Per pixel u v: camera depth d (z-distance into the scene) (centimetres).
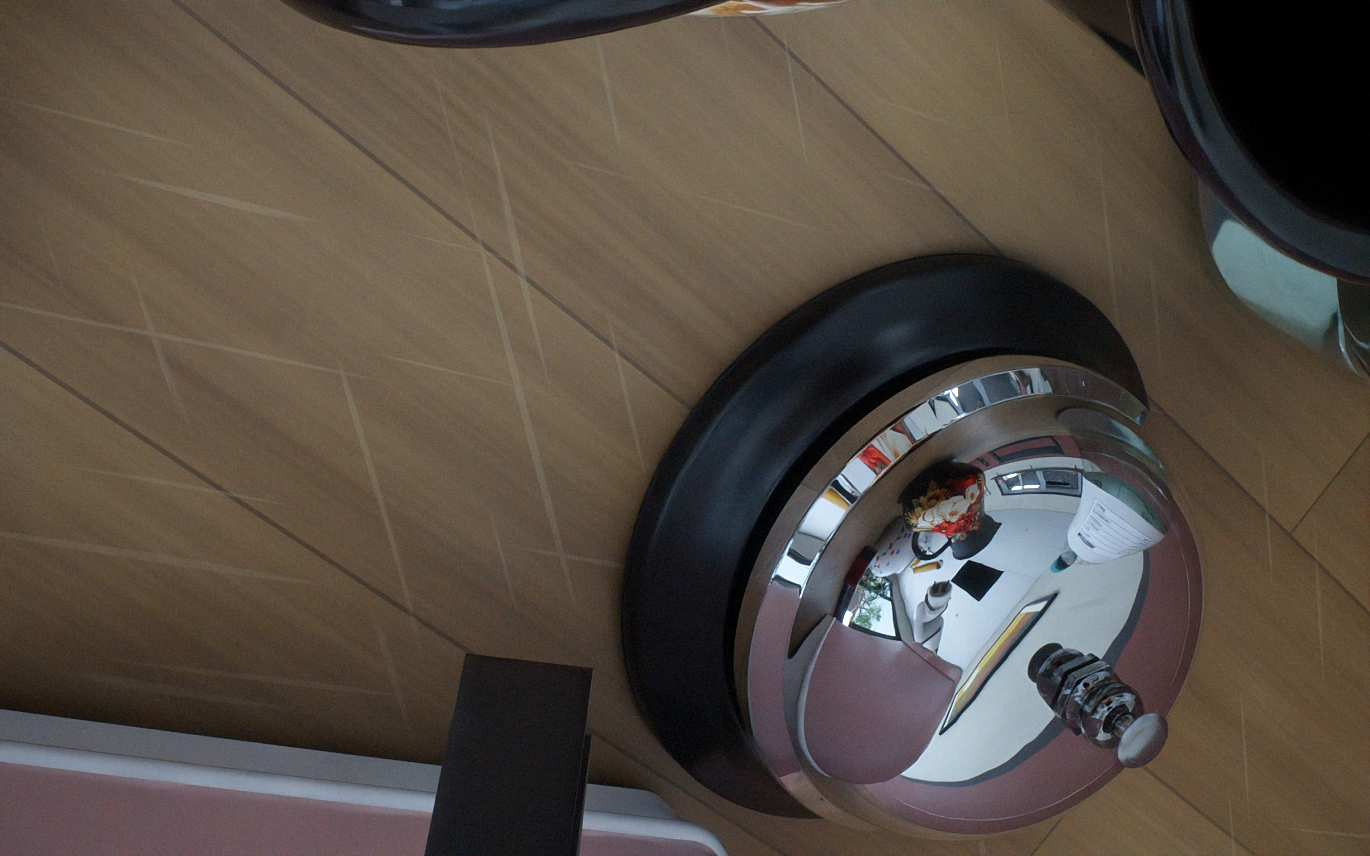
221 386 33.1
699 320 36.3
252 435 33.6
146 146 31.4
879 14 35.7
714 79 34.8
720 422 36.5
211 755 34.3
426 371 34.5
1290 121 20.5
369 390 34.2
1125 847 44.9
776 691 36.4
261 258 32.7
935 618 35.0
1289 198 19.2
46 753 32.1
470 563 36.0
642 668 37.6
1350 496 44.2
